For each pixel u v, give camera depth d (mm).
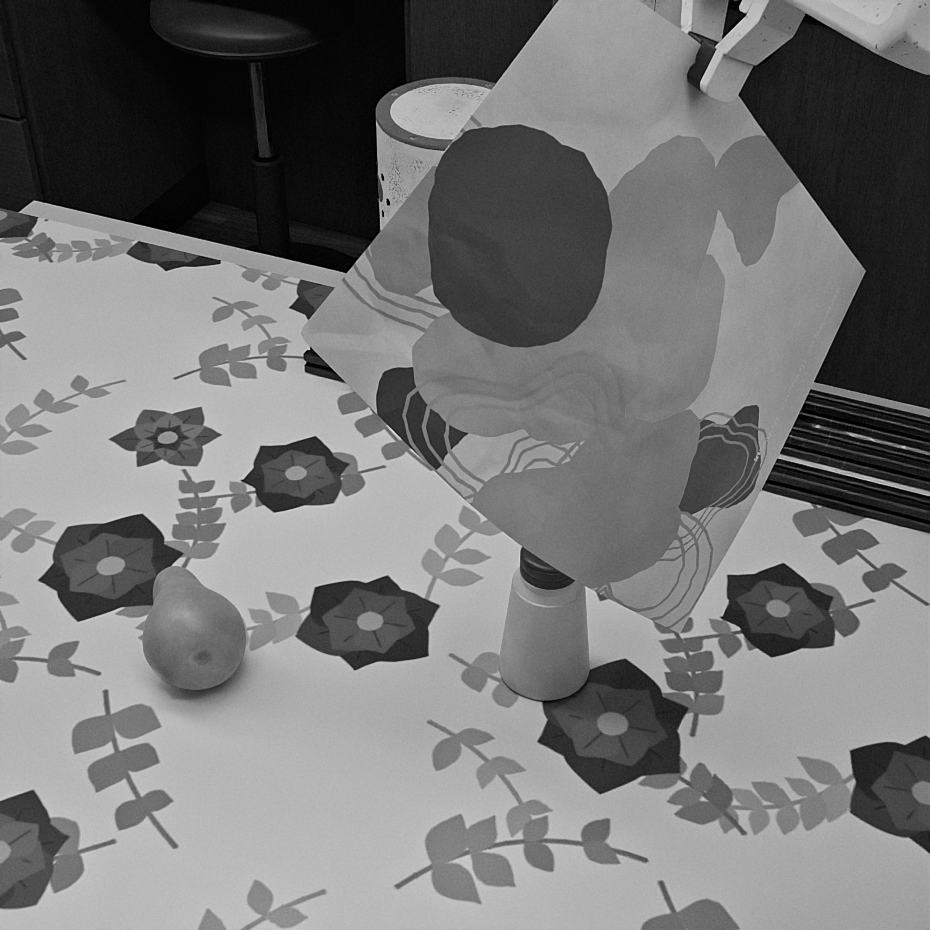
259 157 2659
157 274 1374
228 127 3015
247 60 2387
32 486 1138
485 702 970
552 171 617
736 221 654
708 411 702
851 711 965
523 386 659
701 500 736
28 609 1035
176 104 2935
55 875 866
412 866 871
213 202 3152
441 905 851
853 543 1091
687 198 629
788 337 730
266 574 1063
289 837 887
